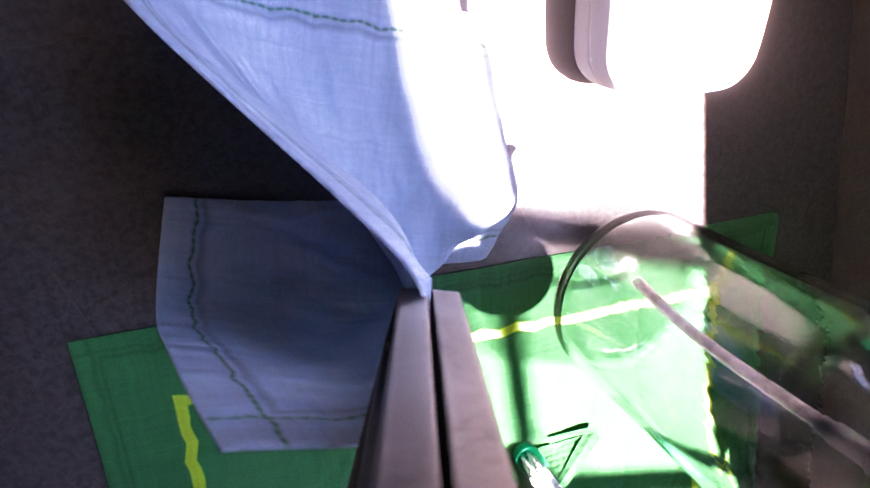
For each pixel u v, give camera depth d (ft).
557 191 0.838
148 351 0.738
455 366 0.233
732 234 0.951
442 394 0.211
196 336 0.528
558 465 0.963
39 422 0.729
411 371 0.224
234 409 0.340
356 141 0.721
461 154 0.742
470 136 0.736
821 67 0.904
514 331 0.887
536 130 0.800
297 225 0.709
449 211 0.749
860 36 1.040
